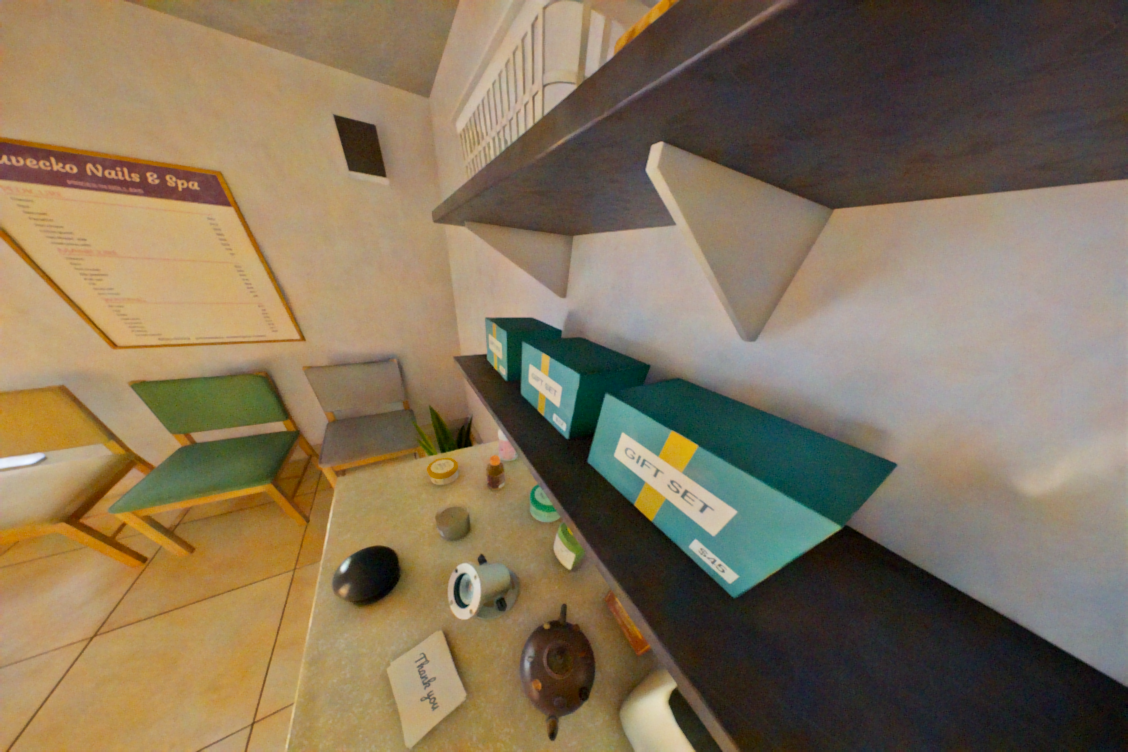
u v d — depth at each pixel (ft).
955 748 0.453
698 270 1.100
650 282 1.314
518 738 1.188
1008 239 0.547
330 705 1.238
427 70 3.243
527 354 1.366
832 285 0.778
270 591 3.665
